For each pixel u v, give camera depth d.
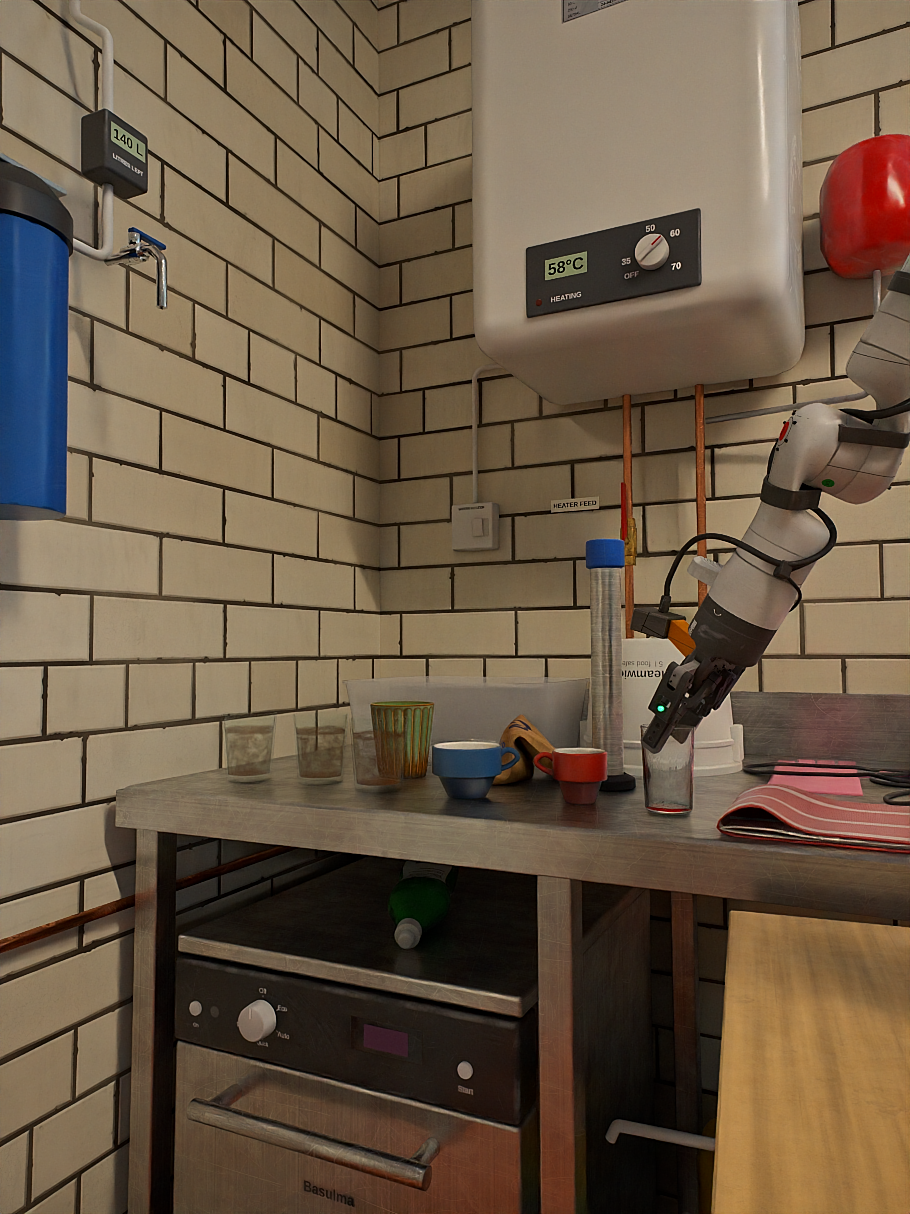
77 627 1.065
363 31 1.715
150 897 1.070
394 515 1.705
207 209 1.296
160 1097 1.068
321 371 1.551
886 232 1.202
